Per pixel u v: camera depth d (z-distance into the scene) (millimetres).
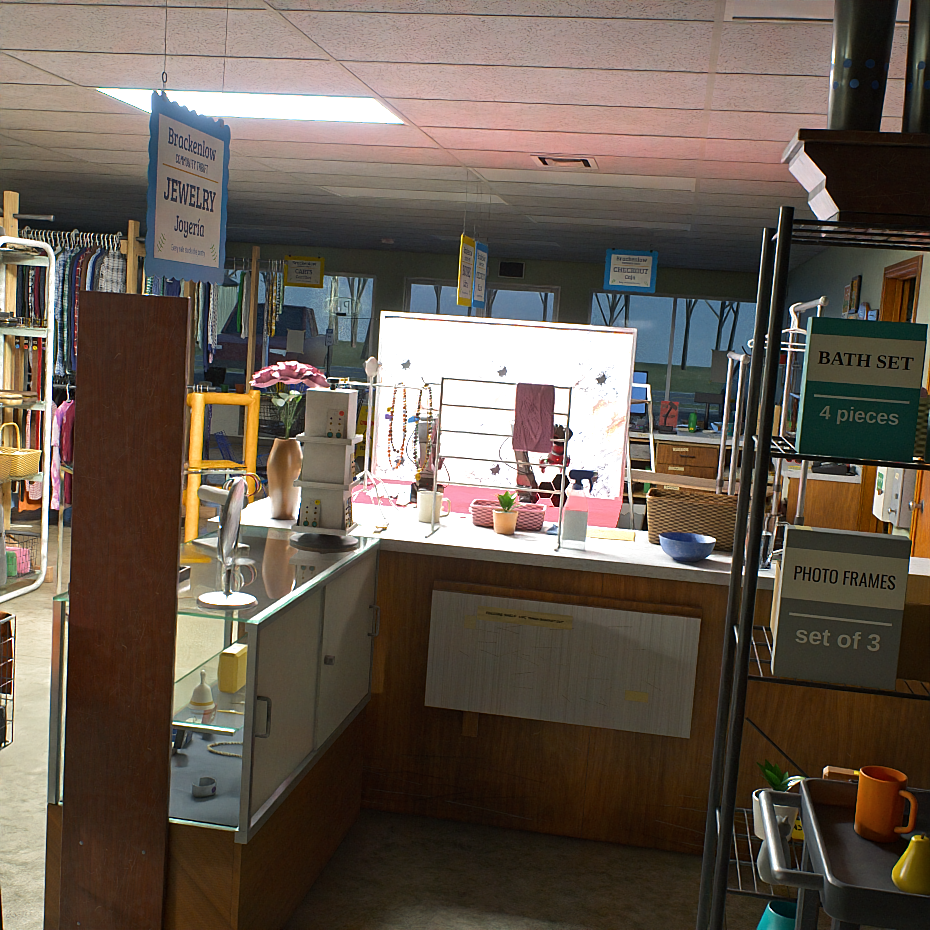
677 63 3625
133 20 3559
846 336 2153
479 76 4012
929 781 3628
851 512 6958
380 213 9437
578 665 3720
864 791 1982
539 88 4140
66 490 8179
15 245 6345
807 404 2177
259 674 2794
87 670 2761
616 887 3526
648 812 3791
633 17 3140
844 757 3666
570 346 5895
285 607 2889
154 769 2757
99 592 2735
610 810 3812
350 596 3513
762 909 3452
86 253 8042
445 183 7120
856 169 2209
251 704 2720
